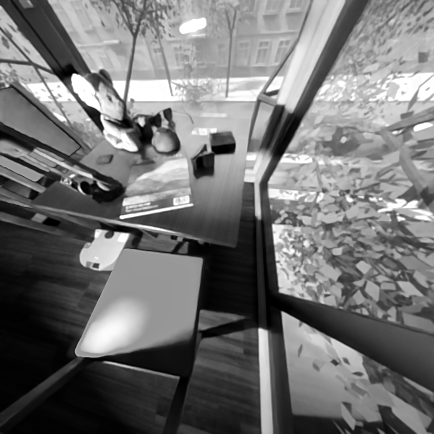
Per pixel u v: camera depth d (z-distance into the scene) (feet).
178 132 1.690
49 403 2.048
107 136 1.462
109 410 1.980
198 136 1.609
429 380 0.559
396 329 0.676
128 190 1.138
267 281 2.432
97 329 1.298
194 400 1.990
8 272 3.195
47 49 2.344
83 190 1.050
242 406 1.937
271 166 3.188
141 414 1.945
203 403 1.970
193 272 1.538
